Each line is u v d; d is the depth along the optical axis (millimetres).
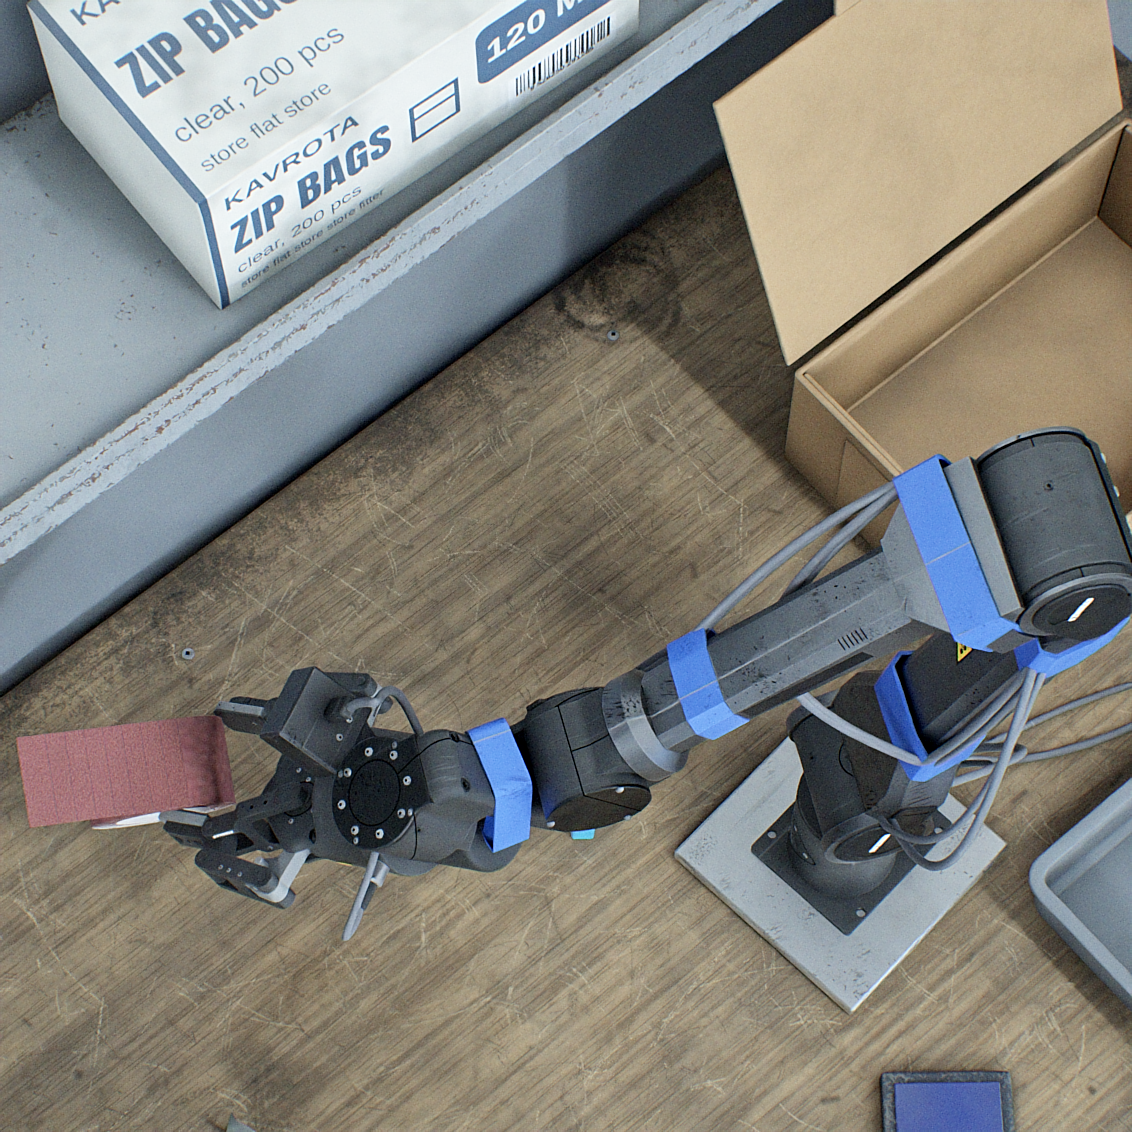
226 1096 1691
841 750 1600
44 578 1750
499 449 1861
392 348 1843
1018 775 1764
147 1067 1699
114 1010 1713
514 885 1740
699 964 1718
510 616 1813
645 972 1717
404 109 1279
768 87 1626
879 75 1676
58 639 1824
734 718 1436
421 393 1878
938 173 1749
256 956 1725
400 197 1331
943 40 1694
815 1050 1696
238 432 1783
